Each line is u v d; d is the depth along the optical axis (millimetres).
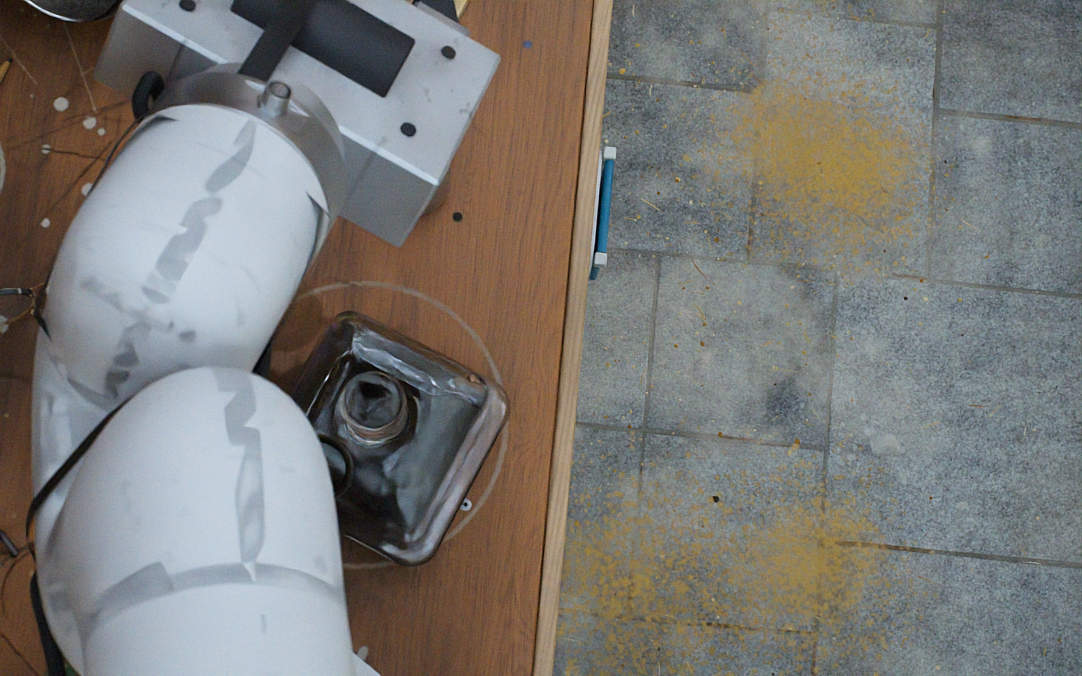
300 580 535
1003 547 1981
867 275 2036
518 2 1121
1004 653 1957
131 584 526
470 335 1076
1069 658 1960
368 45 687
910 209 2054
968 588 1969
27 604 1031
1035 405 2015
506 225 1091
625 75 2069
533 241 1090
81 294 592
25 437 1050
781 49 2086
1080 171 2074
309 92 662
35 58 1097
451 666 1036
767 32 2089
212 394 554
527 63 1113
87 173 1084
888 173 2062
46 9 1070
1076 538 1987
